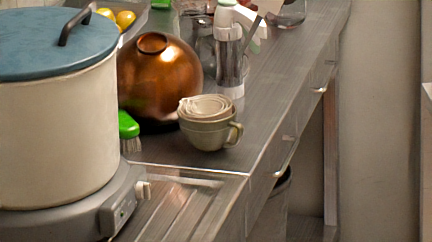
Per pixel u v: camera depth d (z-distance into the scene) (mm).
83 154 1996
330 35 2938
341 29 3071
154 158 2344
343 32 3225
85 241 2020
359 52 3228
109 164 2058
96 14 2139
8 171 1968
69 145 1974
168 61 2418
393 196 3331
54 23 2067
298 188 3420
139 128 2480
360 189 3357
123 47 2475
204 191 2212
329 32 2952
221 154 2344
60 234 1995
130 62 2429
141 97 2413
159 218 2126
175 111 2435
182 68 2426
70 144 1975
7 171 1969
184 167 2301
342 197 3383
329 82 2908
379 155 3305
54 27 2047
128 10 3115
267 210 3076
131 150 2375
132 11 3113
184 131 2345
